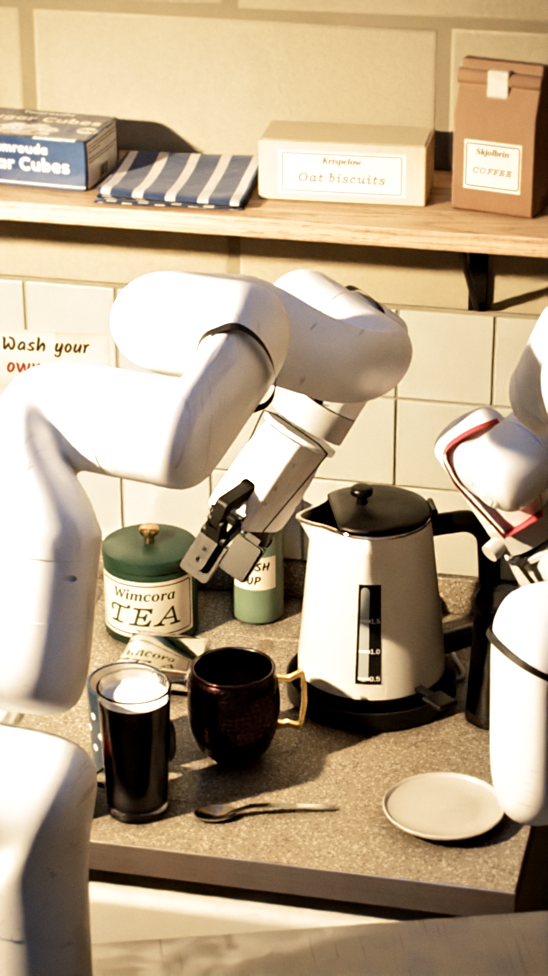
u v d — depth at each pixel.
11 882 1.884
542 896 2.575
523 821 1.916
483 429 2.269
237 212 2.414
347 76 2.526
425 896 2.265
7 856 1.878
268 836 2.329
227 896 2.340
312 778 2.425
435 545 2.720
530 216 2.390
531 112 2.349
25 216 2.450
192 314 1.904
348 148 2.415
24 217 2.451
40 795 1.852
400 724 2.505
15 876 1.880
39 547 1.832
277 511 2.273
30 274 2.703
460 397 2.637
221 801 2.386
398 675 2.496
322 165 2.427
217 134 2.584
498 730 1.909
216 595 2.789
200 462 1.847
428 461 2.677
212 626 2.720
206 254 2.646
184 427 1.828
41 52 2.590
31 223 2.677
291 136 2.437
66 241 2.677
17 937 1.907
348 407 2.238
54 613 1.842
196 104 2.576
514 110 2.356
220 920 2.325
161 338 1.920
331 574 2.474
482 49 2.482
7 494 1.841
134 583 2.642
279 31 2.522
